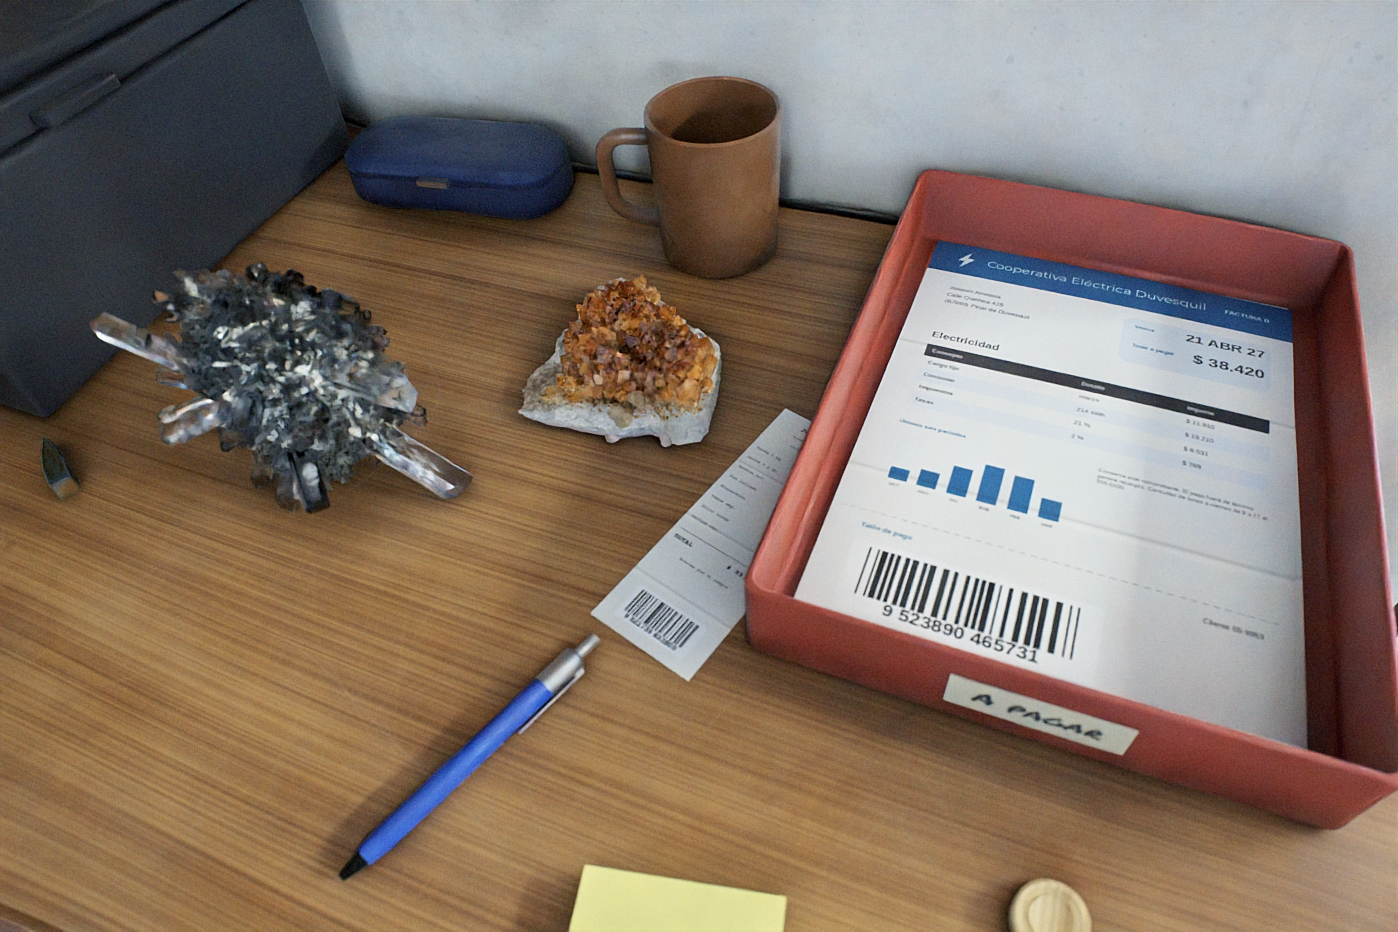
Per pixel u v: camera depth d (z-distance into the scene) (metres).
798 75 0.574
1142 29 0.479
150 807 0.368
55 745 0.389
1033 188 0.538
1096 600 0.403
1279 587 0.402
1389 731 0.316
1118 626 0.394
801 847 0.347
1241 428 0.464
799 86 0.579
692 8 0.568
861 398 0.495
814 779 0.364
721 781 0.365
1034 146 0.551
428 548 0.449
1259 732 0.359
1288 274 0.514
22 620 0.433
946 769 0.363
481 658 0.407
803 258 0.586
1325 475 0.439
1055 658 0.386
